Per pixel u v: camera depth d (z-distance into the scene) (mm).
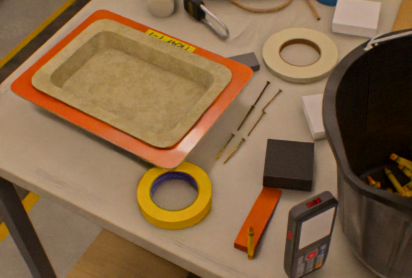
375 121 964
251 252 934
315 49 1257
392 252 824
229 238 978
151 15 1350
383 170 1033
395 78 920
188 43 1187
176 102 1123
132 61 1200
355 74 864
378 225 797
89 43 1204
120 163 1086
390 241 806
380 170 1033
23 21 2752
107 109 1119
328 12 1332
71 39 1209
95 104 1128
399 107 960
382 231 801
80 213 1046
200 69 1140
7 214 1316
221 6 1361
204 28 1315
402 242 790
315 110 1113
